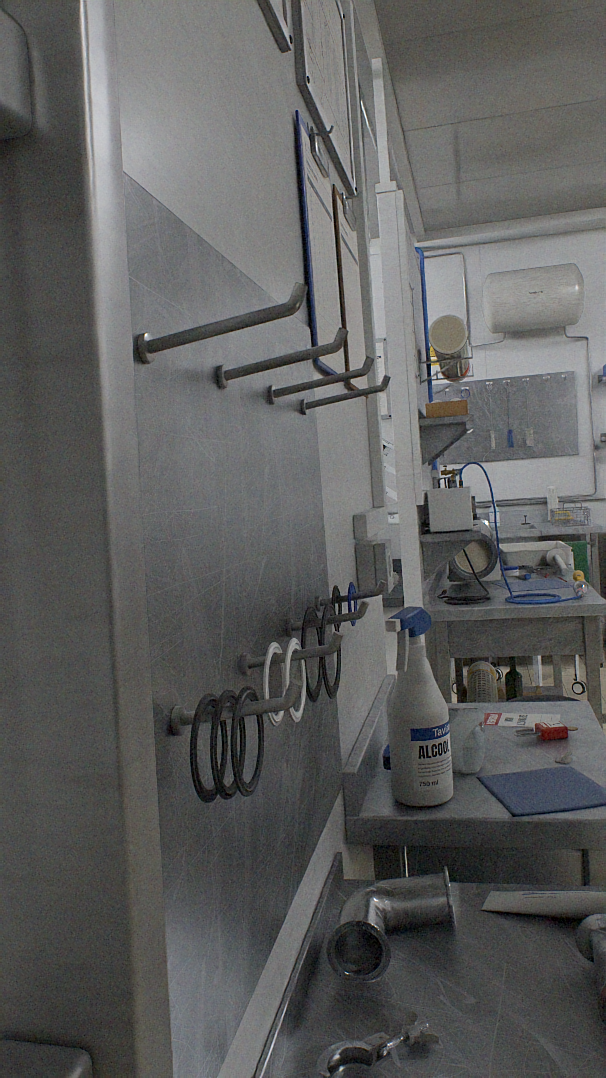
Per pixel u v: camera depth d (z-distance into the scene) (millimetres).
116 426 215
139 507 228
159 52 570
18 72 198
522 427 5729
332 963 807
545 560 3640
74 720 217
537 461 5742
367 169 4482
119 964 220
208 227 657
